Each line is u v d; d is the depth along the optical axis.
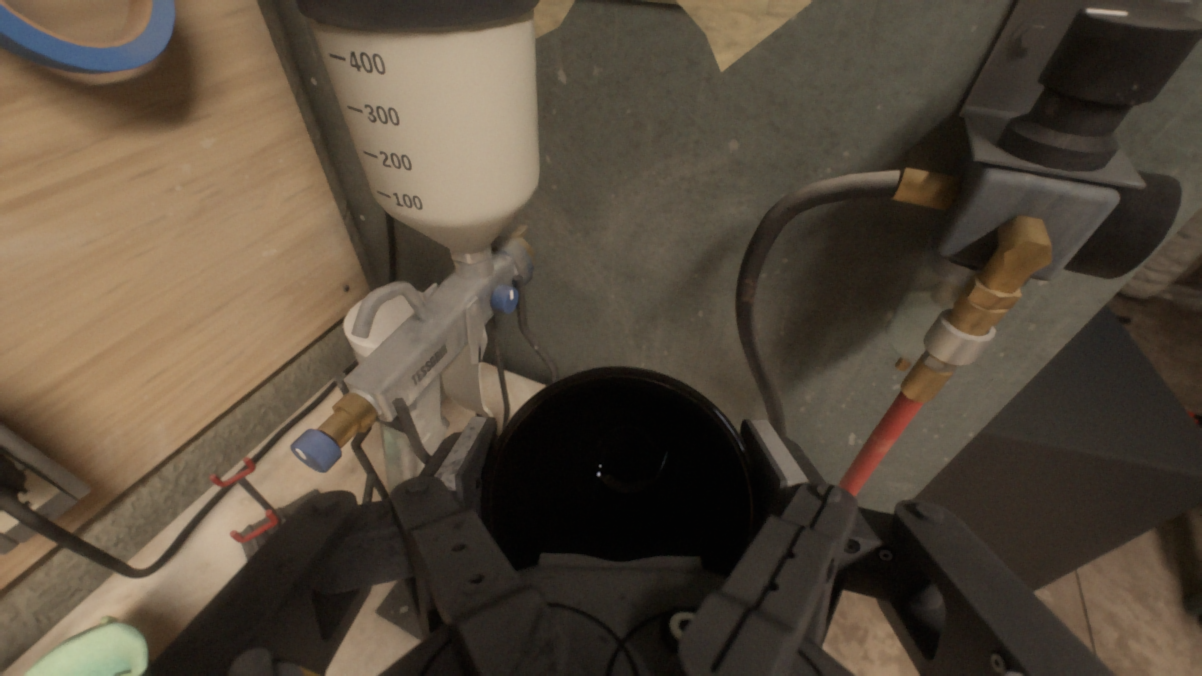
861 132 0.282
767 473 0.126
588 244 0.421
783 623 0.070
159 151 0.362
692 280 0.400
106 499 0.403
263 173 0.437
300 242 0.491
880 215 0.307
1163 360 1.852
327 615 0.103
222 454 0.503
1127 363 1.002
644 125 0.334
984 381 0.349
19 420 0.337
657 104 0.321
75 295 0.344
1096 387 0.955
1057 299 0.295
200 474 0.488
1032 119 0.205
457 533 0.090
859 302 0.350
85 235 0.339
